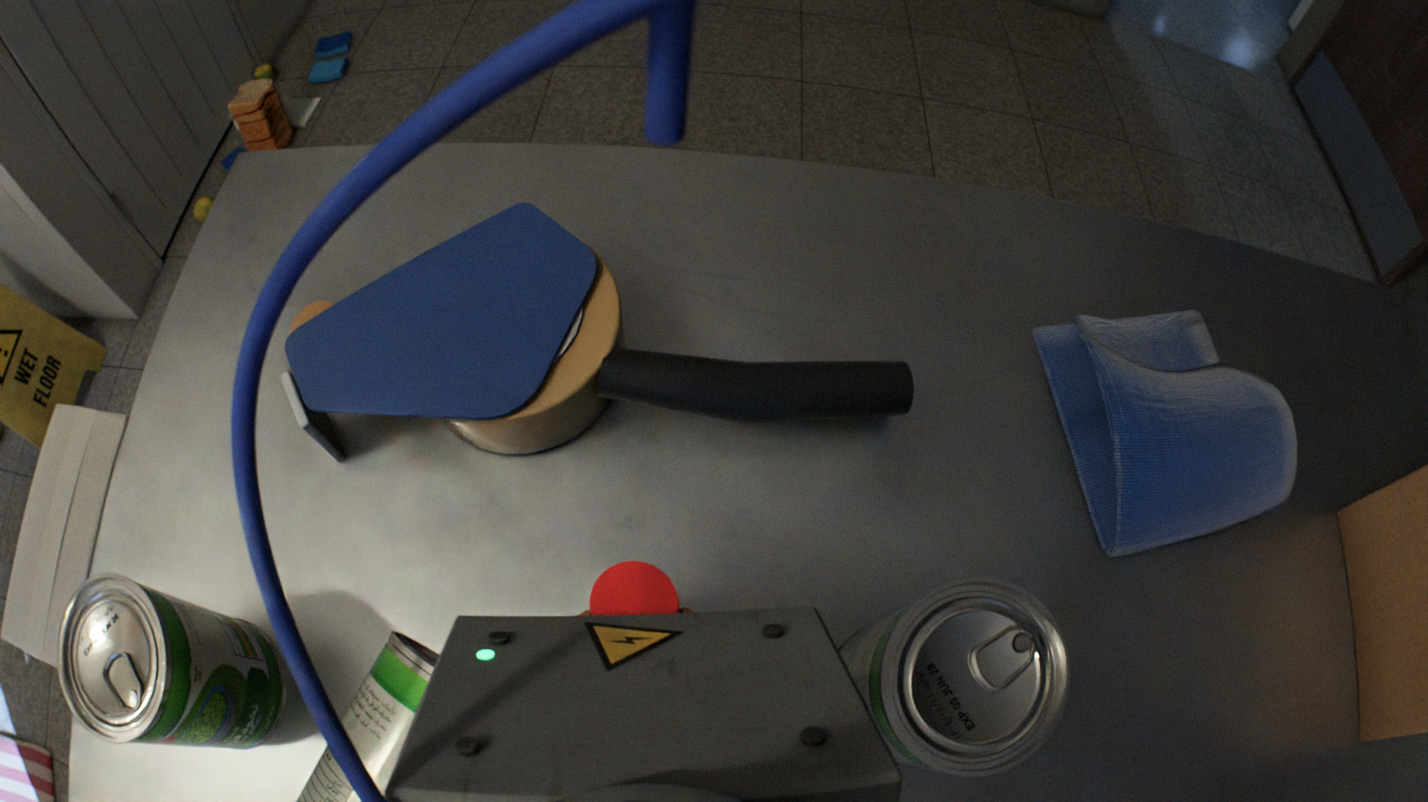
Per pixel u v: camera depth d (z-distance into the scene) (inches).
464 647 7.55
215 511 13.66
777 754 5.95
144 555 13.01
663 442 15.15
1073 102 69.54
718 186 17.95
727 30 69.18
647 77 3.24
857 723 6.38
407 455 14.61
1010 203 18.53
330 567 13.49
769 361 16.06
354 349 13.11
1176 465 13.76
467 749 5.68
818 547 14.48
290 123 61.14
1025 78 70.26
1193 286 18.06
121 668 8.35
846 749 5.99
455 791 5.19
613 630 8.13
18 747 34.38
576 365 13.57
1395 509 13.15
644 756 5.90
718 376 13.91
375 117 62.03
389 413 12.67
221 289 15.93
